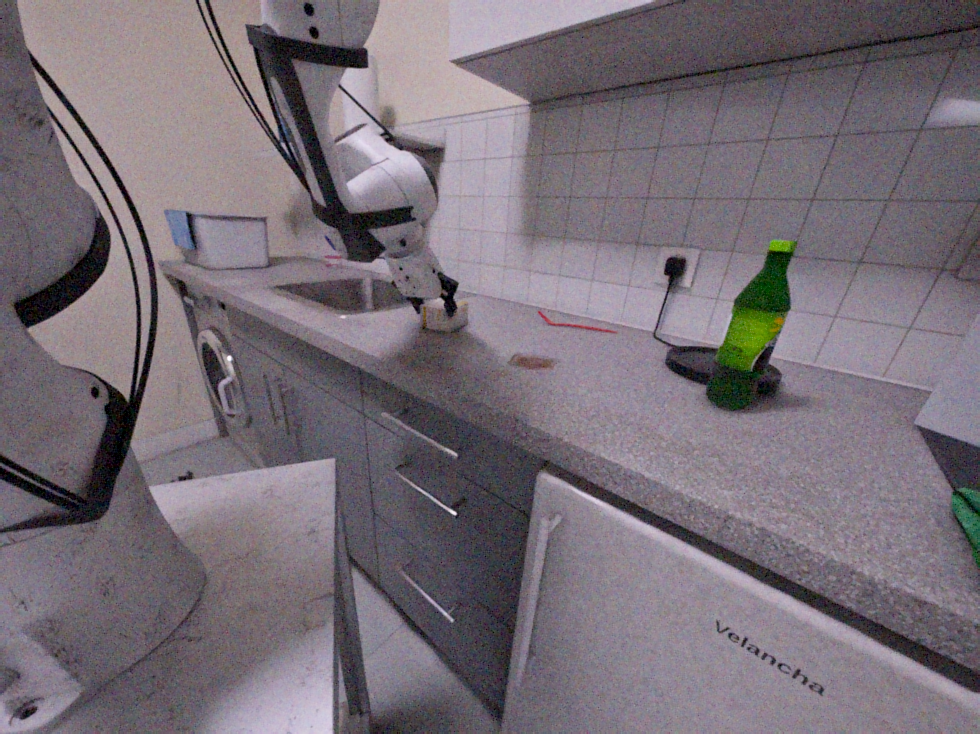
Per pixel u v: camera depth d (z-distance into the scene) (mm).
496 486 596
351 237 478
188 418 1836
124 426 291
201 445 1876
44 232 234
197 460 1765
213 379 1697
